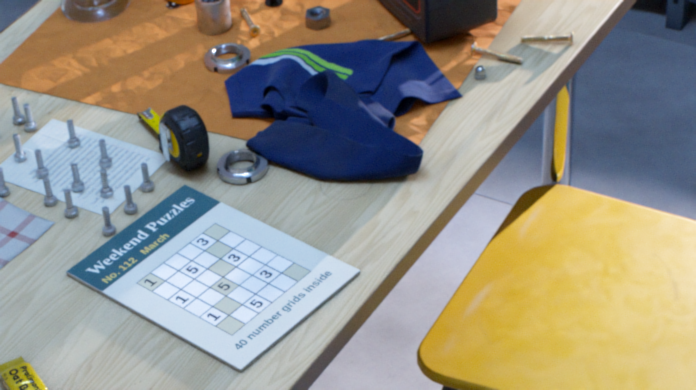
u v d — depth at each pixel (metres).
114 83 2.072
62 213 1.893
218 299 1.746
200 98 2.026
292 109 1.952
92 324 1.748
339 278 1.748
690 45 3.265
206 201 1.870
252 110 1.981
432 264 2.878
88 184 1.926
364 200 1.847
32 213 1.900
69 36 2.163
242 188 1.888
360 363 2.721
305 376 1.660
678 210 2.907
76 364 1.706
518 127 1.920
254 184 1.891
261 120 1.978
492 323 2.081
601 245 2.164
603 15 2.057
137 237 1.838
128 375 1.685
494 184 3.019
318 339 1.691
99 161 1.945
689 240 2.151
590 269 2.133
